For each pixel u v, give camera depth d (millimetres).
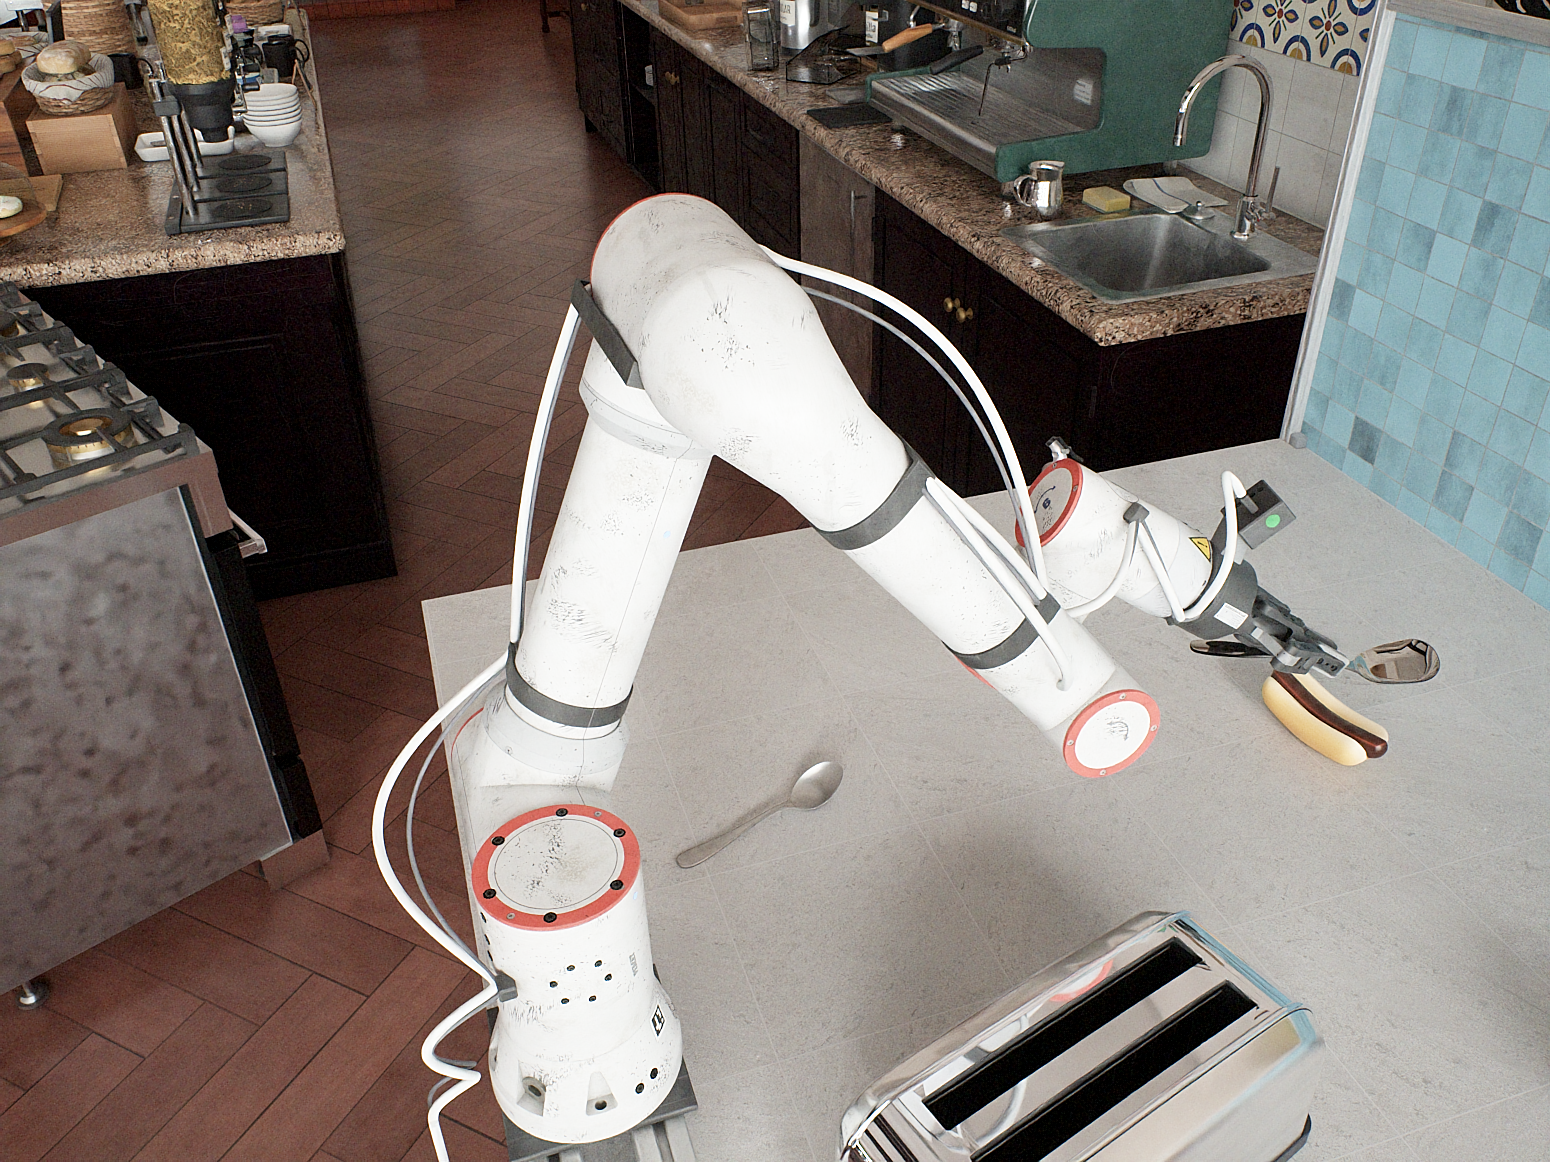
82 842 2114
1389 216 1678
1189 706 1417
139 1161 1961
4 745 1963
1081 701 923
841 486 756
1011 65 2935
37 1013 2195
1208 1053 865
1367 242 1723
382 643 3073
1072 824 1268
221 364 2924
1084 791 1307
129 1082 2077
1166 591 997
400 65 8614
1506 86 1475
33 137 3150
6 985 2124
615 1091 932
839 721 1408
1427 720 1389
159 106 2709
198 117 2731
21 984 2247
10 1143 1993
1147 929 952
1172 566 1009
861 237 3393
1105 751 950
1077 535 985
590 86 6582
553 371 916
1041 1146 890
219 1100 2045
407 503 3639
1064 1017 907
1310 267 2475
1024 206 2765
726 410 730
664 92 5126
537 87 7995
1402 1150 974
